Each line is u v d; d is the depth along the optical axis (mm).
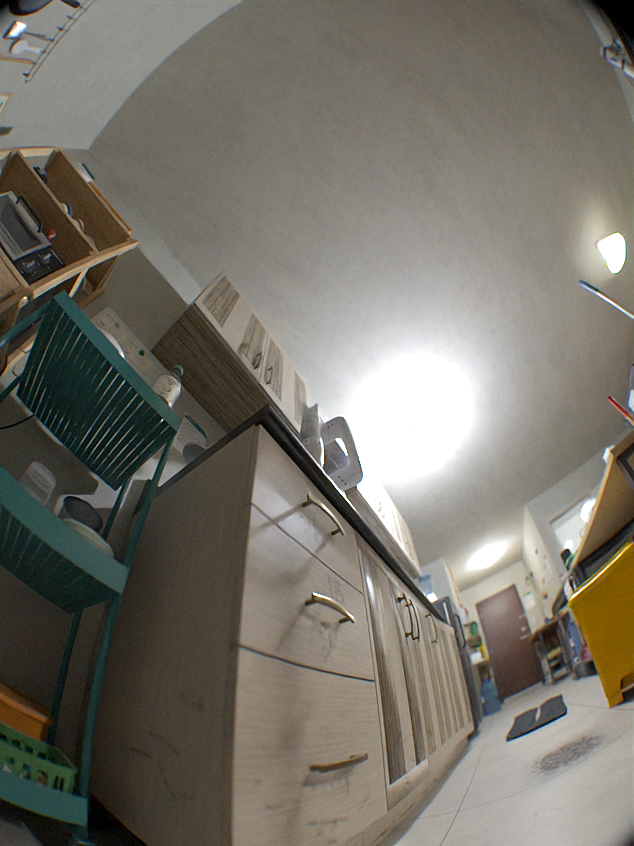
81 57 409
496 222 1587
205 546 481
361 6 679
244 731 250
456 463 3064
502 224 1587
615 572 591
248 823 171
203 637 354
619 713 294
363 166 1456
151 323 1289
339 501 802
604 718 353
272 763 249
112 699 374
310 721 340
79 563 338
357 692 479
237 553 419
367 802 316
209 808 179
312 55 971
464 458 3023
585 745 296
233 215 1636
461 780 602
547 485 3467
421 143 1320
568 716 656
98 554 374
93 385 573
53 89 456
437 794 547
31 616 423
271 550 466
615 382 2354
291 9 718
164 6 417
